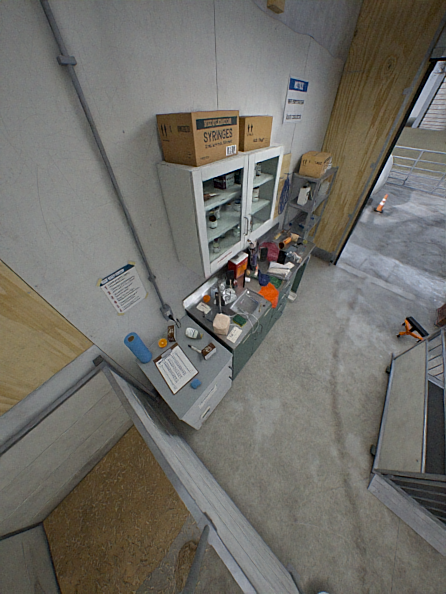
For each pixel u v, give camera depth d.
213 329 1.453
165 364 1.279
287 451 1.580
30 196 0.561
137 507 1.313
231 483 1.444
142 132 0.738
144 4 0.550
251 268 1.906
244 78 0.995
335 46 1.558
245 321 1.466
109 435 1.464
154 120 0.751
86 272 0.821
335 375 2.022
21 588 0.918
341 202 2.718
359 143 2.189
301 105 1.581
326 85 1.783
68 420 1.046
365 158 2.231
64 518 1.257
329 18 1.300
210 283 1.746
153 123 0.754
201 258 1.045
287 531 1.246
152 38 0.610
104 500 1.337
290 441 1.630
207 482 1.151
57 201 0.624
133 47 0.584
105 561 1.129
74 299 0.828
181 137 0.706
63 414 0.997
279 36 1.038
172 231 1.103
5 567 0.925
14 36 0.402
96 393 1.141
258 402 1.872
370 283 3.014
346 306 2.693
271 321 2.111
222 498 1.159
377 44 1.656
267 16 0.912
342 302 2.748
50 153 0.553
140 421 0.889
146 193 0.882
